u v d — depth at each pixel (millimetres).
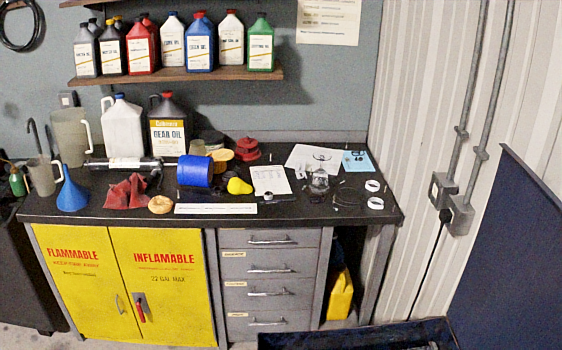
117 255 1494
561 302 564
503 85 844
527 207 695
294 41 1752
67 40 1632
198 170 1518
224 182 1628
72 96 1729
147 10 1615
